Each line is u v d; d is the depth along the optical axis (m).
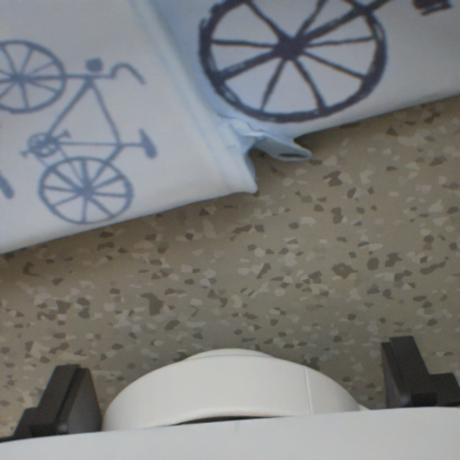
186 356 0.279
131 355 0.278
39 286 0.259
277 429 0.187
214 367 0.246
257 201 0.245
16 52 0.196
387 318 0.273
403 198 0.246
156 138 0.210
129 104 0.204
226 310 0.268
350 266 0.260
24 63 0.198
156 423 0.236
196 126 0.209
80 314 0.267
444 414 0.188
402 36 0.206
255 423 0.190
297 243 0.254
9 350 0.274
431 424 0.184
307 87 0.214
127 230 0.249
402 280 0.264
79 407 0.243
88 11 0.189
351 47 0.207
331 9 0.201
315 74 0.212
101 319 0.268
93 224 0.225
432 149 0.236
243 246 0.254
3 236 0.225
